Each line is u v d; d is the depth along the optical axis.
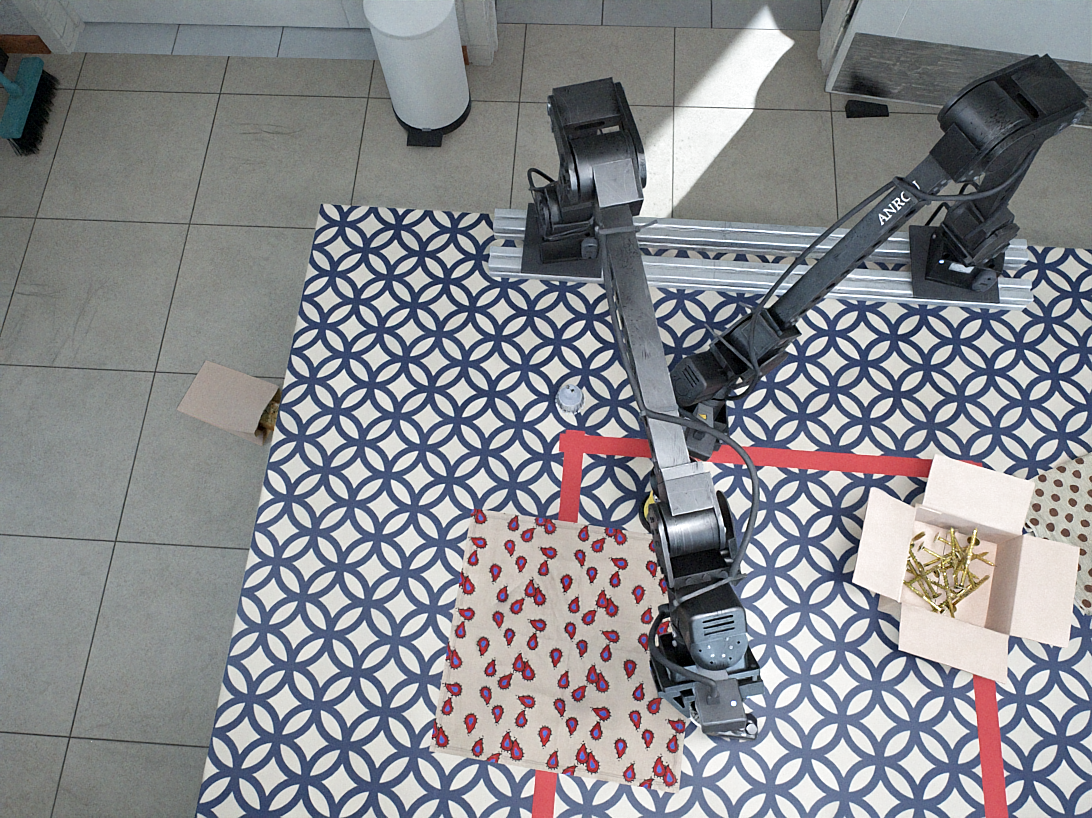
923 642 1.165
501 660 1.275
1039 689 1.234
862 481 1.348
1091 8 2.015
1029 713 1.224
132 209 2.401
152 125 2.498
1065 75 0.917
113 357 2.247
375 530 1.350
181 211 2.393
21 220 2.403
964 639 1.170
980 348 1.417
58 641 2.001
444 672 1.272
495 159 2.413
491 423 1.404
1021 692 1.234
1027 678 1.240
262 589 1.325
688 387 1.197
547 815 1.202
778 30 2.531
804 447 1.370
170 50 2.591
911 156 2.365
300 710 1.262
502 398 1.418
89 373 2.234
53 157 2.472
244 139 2.469
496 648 1.281
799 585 1.297
